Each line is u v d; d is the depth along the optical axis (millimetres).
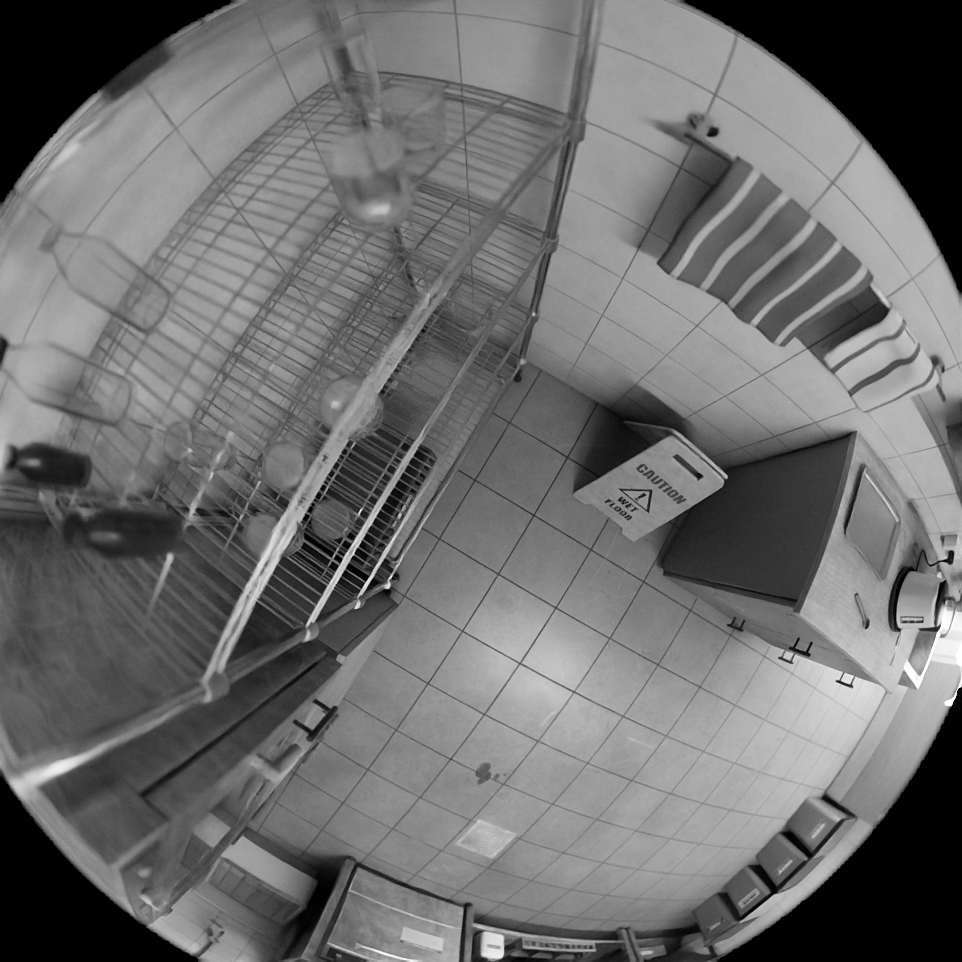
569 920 1446
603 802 1533
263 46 304
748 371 891
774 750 1492
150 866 196
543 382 1698
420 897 1427
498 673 1613
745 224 448
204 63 250
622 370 1317
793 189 369
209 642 602
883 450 679
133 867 153
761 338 756
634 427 1544
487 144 688
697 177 496
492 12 314
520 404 1695
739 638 1568
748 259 502
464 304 1518
